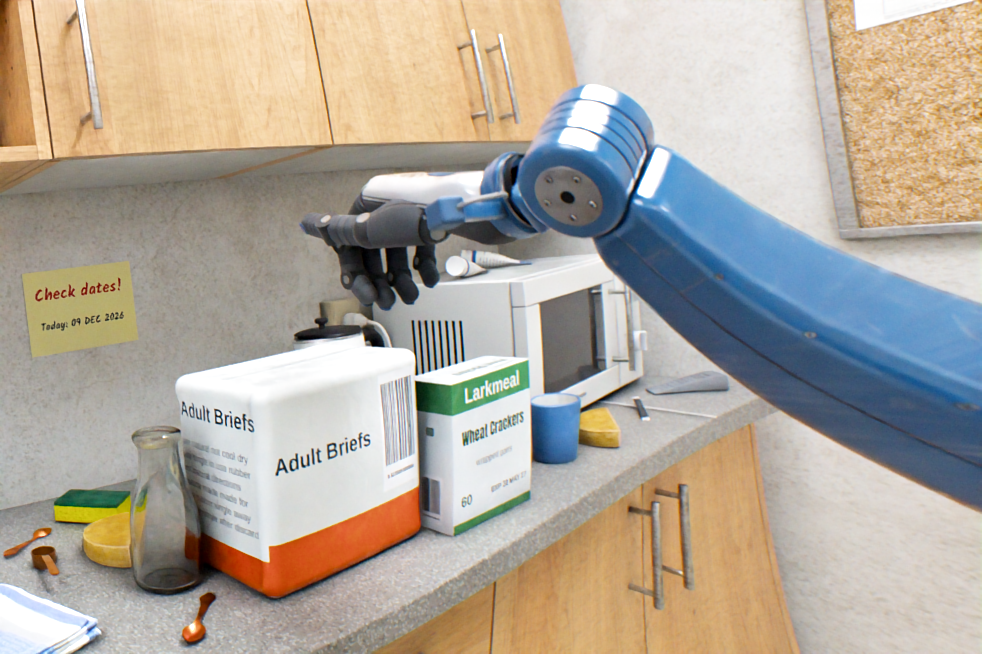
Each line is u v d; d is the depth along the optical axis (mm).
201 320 1235
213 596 693
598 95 360
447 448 710
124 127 849
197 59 888
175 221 1230
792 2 888
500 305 985
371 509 695
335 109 958
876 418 303
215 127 890
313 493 668
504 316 978
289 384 672
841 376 299
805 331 297
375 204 562
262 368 769
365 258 636
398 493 713
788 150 905
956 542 841
